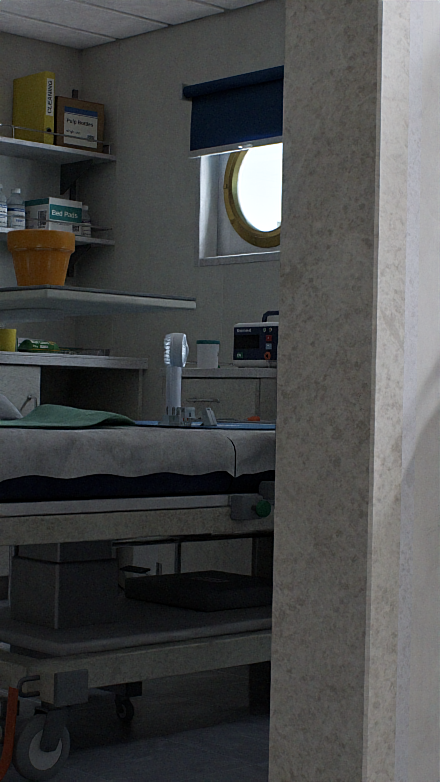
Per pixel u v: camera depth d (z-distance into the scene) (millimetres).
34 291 2813
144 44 5422
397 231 1297
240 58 5032
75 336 5694
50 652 2808
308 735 1323
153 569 4854
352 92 1302
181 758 2833
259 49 4963
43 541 2532
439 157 1358
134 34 5442
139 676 2851
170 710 3272
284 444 1355
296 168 1352
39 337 5577
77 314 3299
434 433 1355
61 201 5390
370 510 1277
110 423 2831
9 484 2472
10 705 2600
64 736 2659
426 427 1347
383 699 1289
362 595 1279
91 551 3045
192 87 5122
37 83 5347
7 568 4939
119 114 5523
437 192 1356
